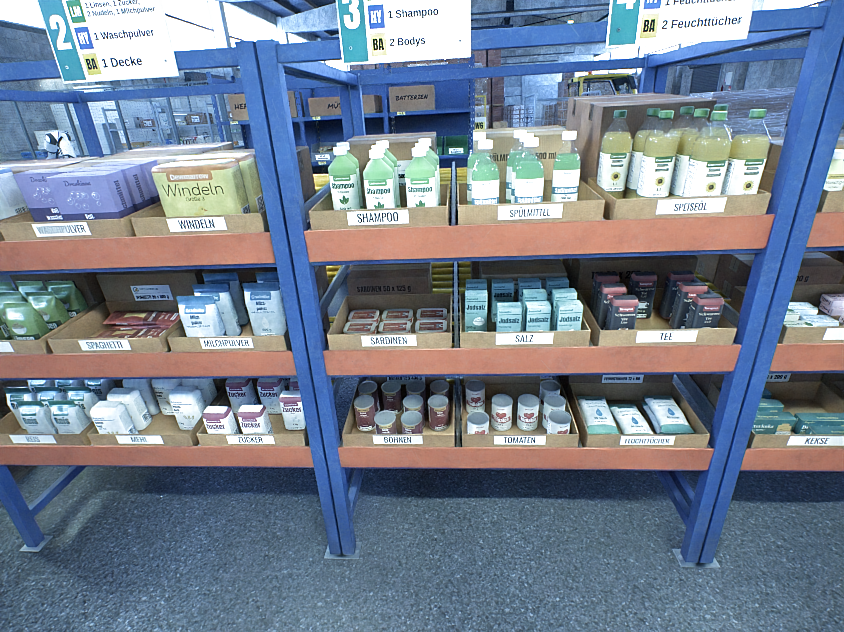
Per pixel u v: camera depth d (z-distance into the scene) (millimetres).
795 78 23433
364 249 1301
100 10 1100
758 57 1939
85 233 1340
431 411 1652
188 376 1532
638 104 1353
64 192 1301
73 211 1326
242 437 1611
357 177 1433
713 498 1574
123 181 1344
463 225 1253
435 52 1089
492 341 1396
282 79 1151
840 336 1316
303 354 1448
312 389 1501
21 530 1879
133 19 1103
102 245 1346
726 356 1359
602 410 1622
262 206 1495
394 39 1084
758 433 1576
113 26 1112
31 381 1838
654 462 1536
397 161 1469
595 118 1432
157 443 1651
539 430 1655
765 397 1666
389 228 1268
